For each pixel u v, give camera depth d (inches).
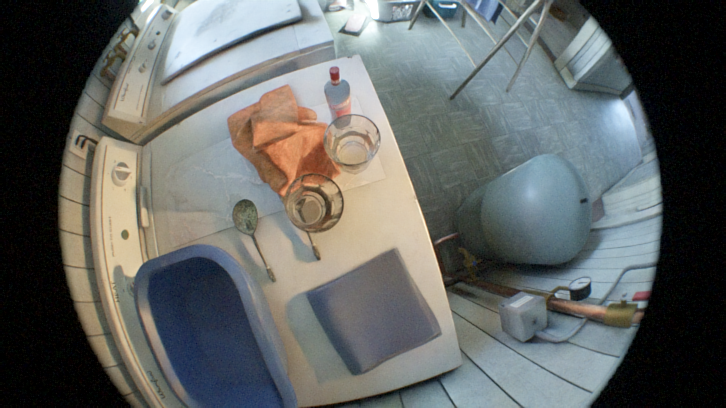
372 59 59.59
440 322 15.95
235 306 15.99
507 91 57.93
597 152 56.20
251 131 16.79
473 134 56.19
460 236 49.13
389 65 59.25
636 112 63.33
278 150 14.07
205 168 17.62
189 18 20.63
